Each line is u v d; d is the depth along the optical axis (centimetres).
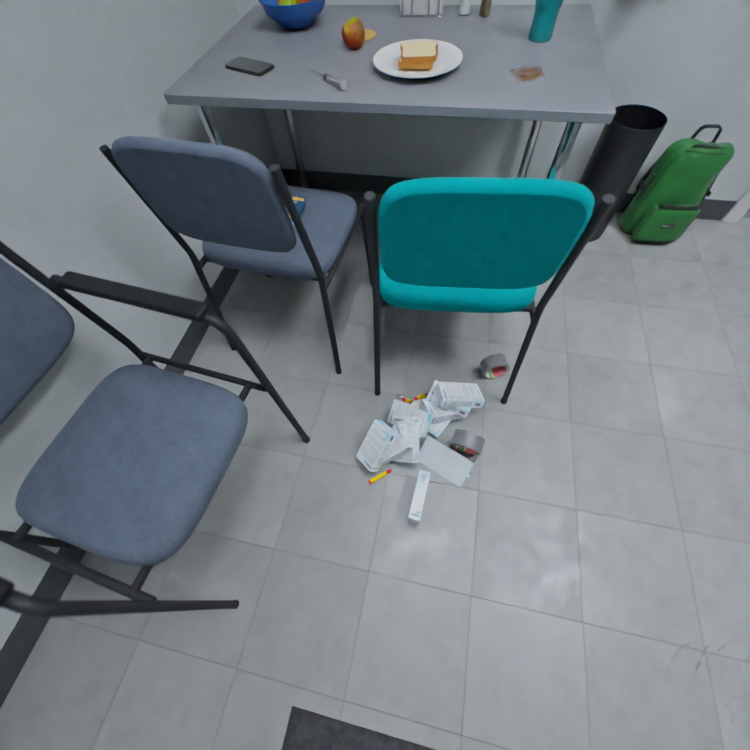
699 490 112.8
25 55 78.9
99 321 88.9
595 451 120.6
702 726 86.3
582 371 136.0
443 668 94.3
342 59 109.5
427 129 165.6
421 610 100.9
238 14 144.2
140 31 104.4
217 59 114.5
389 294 101.2
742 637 94.2
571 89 92.8
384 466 121.8
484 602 101.0
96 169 98.1
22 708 94.7
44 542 90.0
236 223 89.9
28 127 81.5
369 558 108.1
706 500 111.2
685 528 107.6
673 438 121.4
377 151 178.7
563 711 88.9
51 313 79.3
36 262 87.3
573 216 64.7
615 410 127.5
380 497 116.8
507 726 88.1
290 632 99.9
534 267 78.1
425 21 121.3
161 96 114.9
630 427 124.1
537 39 107.5
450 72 101.3
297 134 179.7
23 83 79.3
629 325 145.3
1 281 70.7
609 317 147.8
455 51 103.7
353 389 137.3
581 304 151.9
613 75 136.6
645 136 130.0
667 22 122.3
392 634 98.5
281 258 109.4
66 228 92.8
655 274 158.1
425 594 102.7
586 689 90.7
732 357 135.6
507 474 118.3
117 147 77.3
